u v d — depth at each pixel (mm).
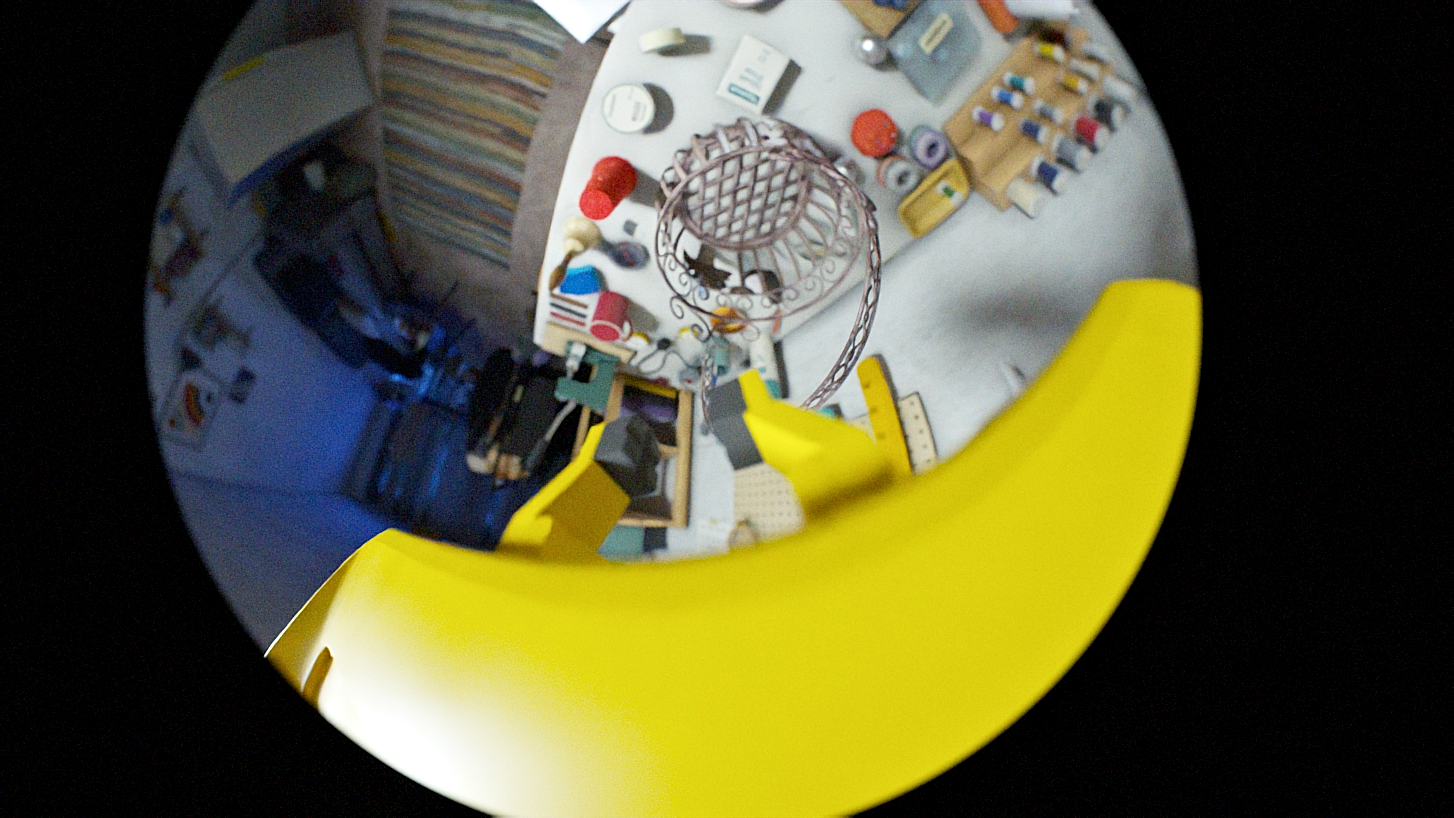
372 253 1127
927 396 324
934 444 282
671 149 349
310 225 598
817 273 516
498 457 1083
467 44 527
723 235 468
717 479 744
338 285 1093
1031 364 172
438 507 2177
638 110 282
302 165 515
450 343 1659
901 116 243
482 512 2457
